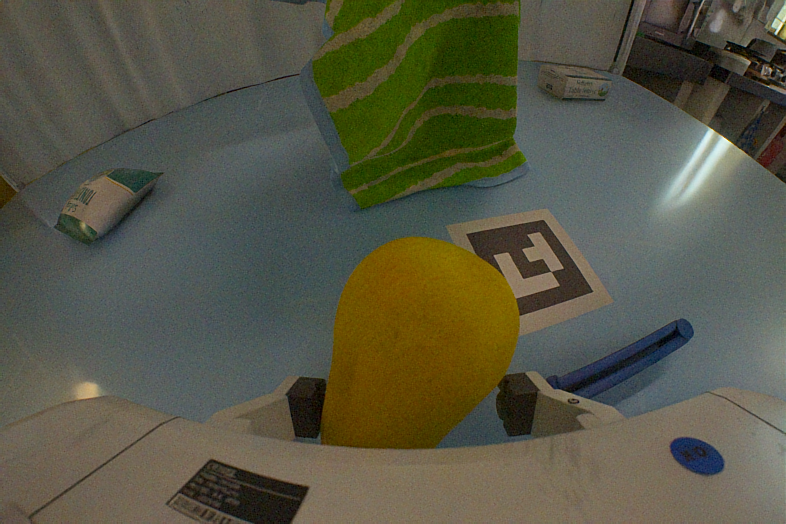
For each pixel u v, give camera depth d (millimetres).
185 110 444
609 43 461
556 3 404
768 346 90
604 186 197
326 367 123
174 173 263
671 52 600
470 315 67
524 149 234
